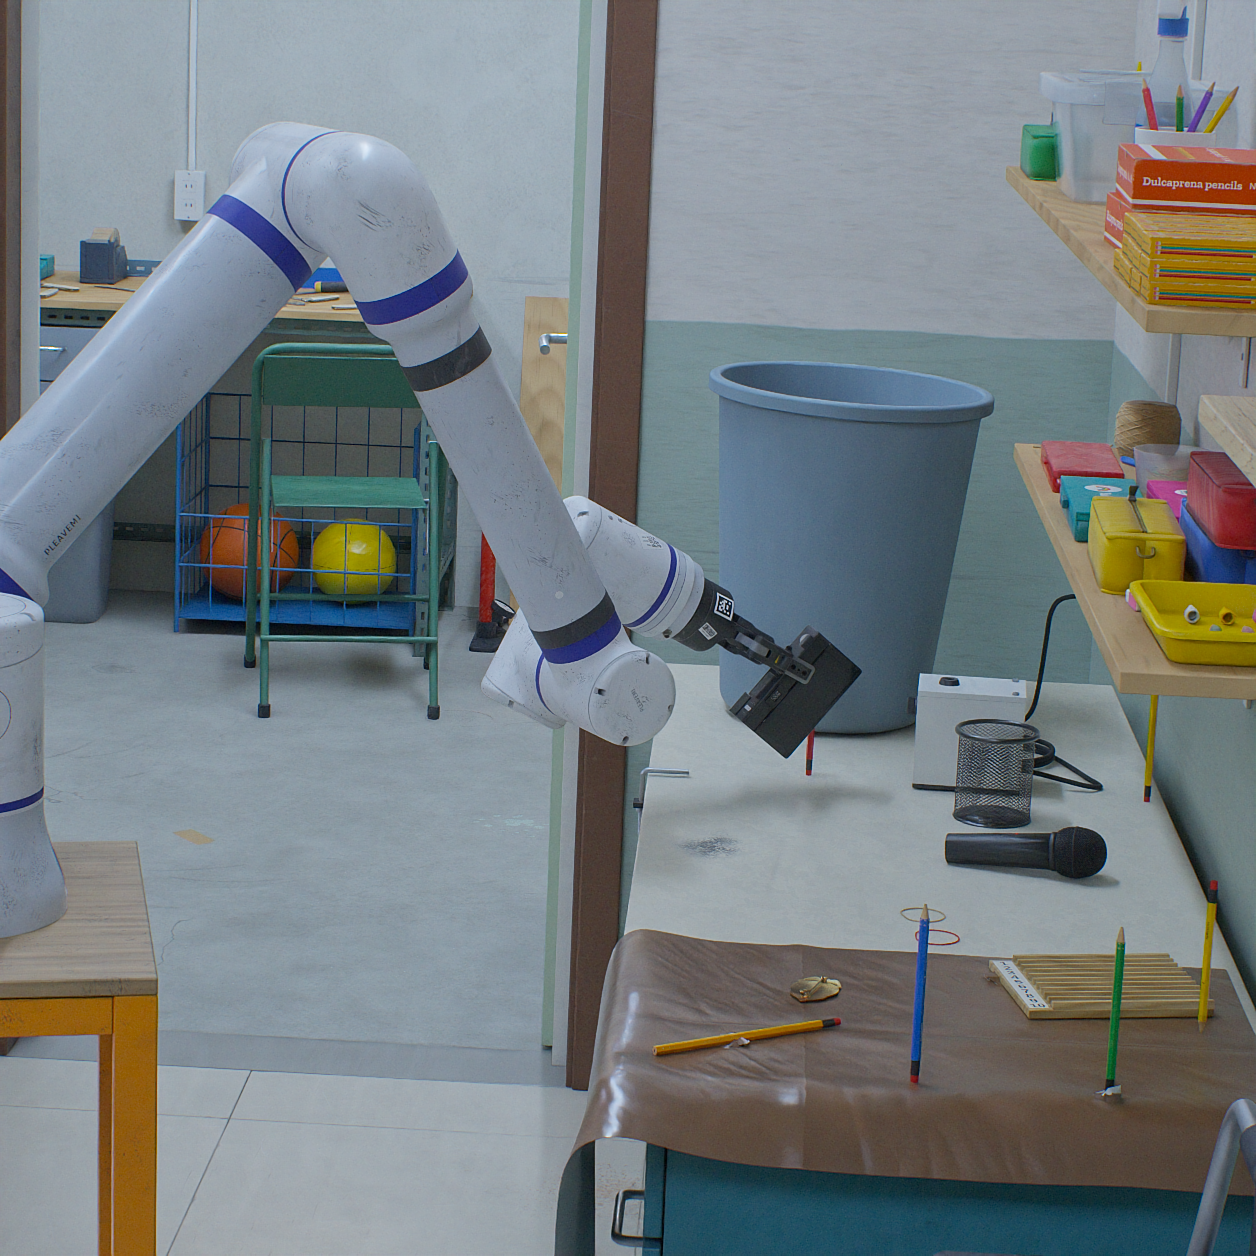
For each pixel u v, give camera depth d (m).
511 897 5.682
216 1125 4.562
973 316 4.497
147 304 3.090
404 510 8.009
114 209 7.880
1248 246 2.517
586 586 3.217
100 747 6.570
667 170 4.473
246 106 7.812
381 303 3.050
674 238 4.492
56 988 2.760
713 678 4.086
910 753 3.754
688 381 4.535
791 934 3.061
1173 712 3.695
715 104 4.450
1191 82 3.593
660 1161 2.685
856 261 4.488
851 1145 2.610
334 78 7.788
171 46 7.789
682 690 4.015
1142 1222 2.666
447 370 3.090
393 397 6.918
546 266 7.863
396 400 6.923
